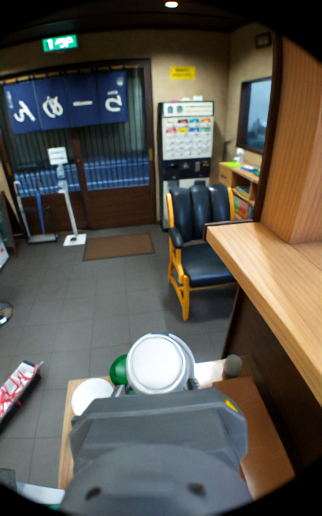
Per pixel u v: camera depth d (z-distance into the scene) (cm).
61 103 245.7
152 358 19.1
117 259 273.2
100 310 203.7
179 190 189.2
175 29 221.6
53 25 185.1
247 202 209.1
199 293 215.1
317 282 35.3
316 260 40.5
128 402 15.5
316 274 37.1
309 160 36.7
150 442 11.3
